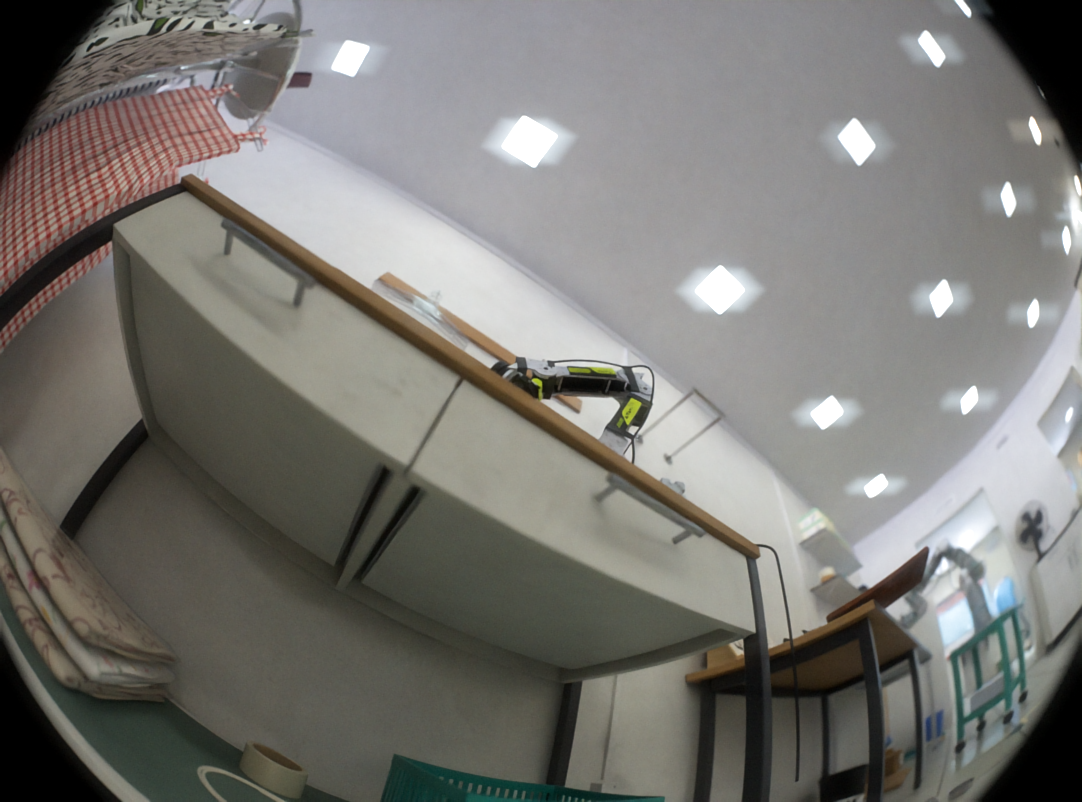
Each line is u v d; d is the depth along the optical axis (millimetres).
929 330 1595
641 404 861
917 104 778
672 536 450
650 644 518
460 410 380
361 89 1447
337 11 1070
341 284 370
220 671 341
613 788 515
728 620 405
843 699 1220
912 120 873
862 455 2319
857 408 2099
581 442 445
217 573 447
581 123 1503
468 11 1142
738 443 2324
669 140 1474
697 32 1062
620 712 712
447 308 1357
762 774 244
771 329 1948
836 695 1102
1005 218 790
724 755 719
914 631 1731
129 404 454
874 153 1137
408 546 431
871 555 2713
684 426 1930
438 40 1262
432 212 1815
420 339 397
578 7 1088
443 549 416
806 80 1043
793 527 2101
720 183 1547
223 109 1333
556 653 602
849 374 1973
